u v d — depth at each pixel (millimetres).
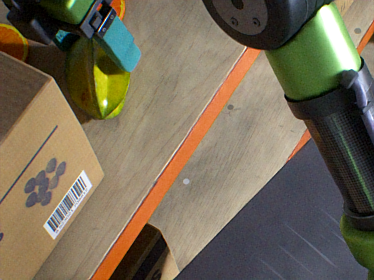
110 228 858
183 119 908
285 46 534
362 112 550
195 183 1356
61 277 837
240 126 1397
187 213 1335
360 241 597
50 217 806
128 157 890
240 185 1355
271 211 951
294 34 536
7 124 681
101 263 845
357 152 569
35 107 693
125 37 848
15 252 773
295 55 535
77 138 781
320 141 574
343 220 627
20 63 704
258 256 929
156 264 1134
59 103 725
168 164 889
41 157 737
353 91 550
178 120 908
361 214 597
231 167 1367
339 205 954
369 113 556
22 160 711
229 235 939
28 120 692
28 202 751
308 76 542
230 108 1411
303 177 967
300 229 942
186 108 914
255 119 1403
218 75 930
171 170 901
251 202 955
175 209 1338
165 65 935
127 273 1067
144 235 1087
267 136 1390
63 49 900
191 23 957
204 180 1358
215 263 926
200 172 1364
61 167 778
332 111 551
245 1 514
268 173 1363
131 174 882
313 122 566
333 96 546
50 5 769
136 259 1074
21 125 686
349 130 562
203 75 930
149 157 890
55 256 846
